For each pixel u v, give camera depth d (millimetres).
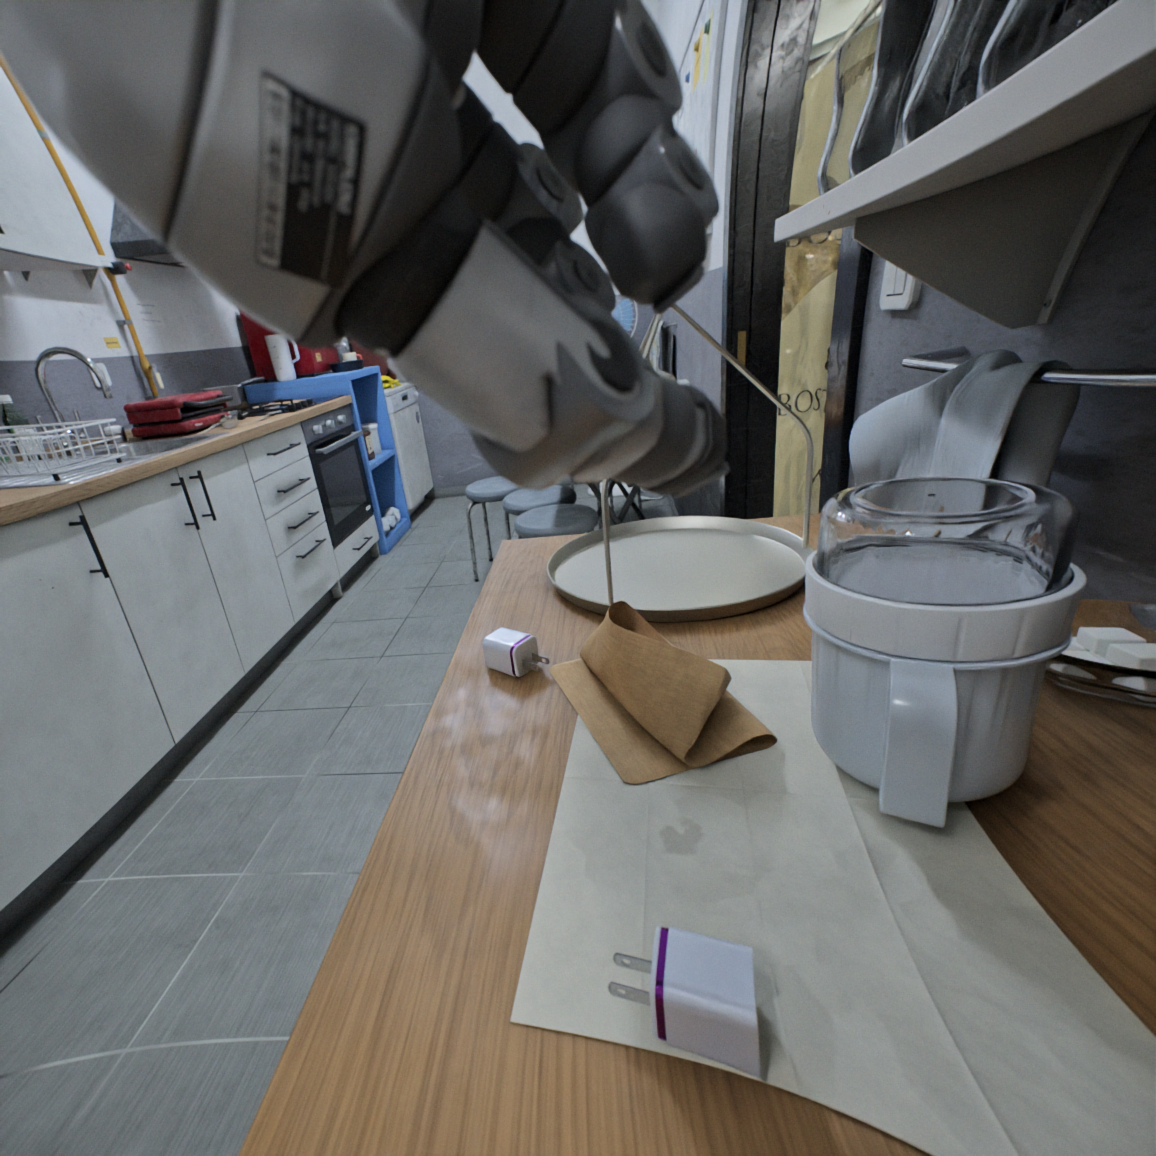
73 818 1614
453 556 3537
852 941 287
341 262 92
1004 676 305
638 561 717
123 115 81
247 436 2402
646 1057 255
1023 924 294
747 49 1570
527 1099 249
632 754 410
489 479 3146
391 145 86
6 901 1483
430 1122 248
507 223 161
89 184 2657
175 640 1978
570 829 363
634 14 140
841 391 943
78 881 1651
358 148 84
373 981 297
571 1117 243
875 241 562
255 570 2421
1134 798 355
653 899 315
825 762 387
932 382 568
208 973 1349
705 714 392
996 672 304
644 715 417
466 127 150
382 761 1900
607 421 111
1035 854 324
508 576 736
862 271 872
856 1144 235
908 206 553
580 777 401
